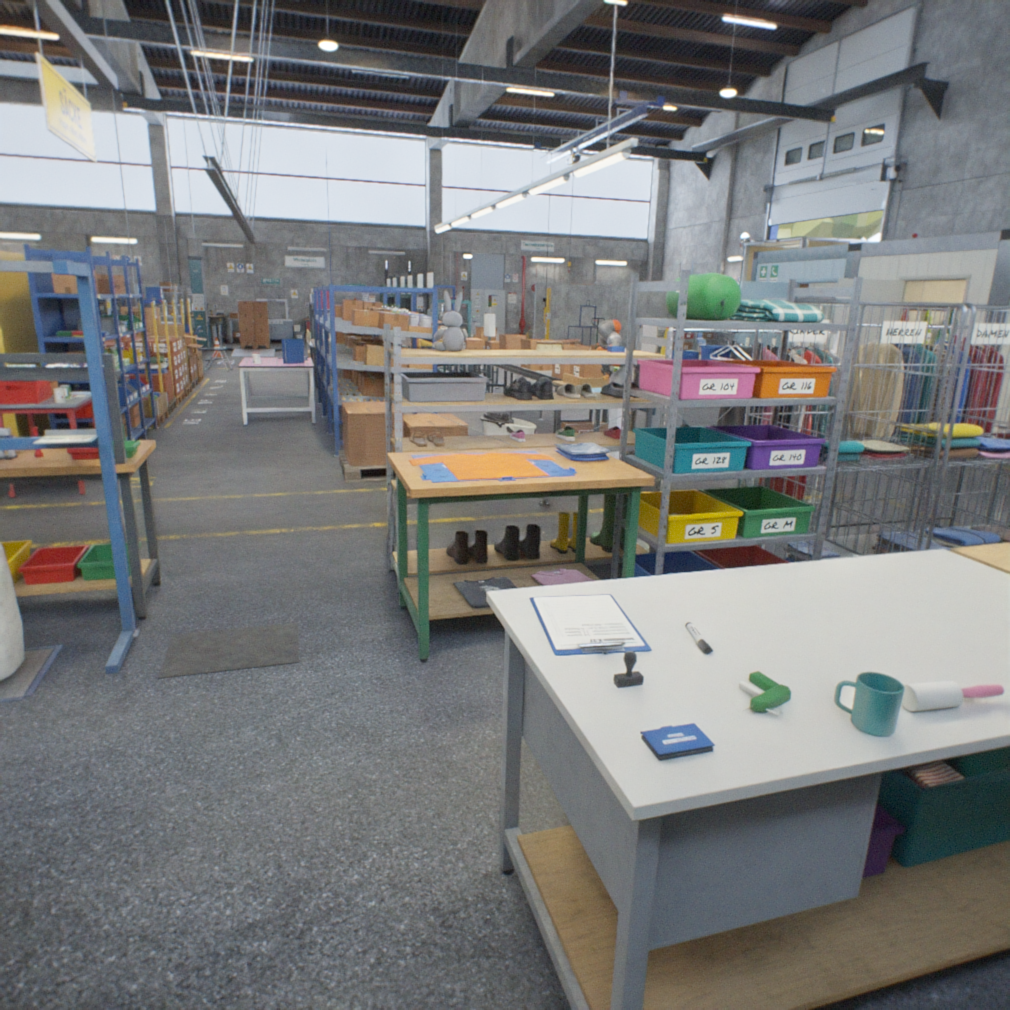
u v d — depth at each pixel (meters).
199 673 3.213
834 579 2.124
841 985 1.610
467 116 19.958
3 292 6.365
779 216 21.116
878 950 1.701
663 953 1.677
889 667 1.609
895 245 9.763
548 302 22.531
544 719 1.822
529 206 26.402
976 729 1.379
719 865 1.347
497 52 17.016
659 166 27.004
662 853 1.296
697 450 3.470
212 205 23.445
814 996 1.583
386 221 25.115
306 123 20.081
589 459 3.703
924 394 4.913
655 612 1.862
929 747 1.318
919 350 4.944
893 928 1.762
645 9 18.131
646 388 3.686
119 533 3.403
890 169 17.151
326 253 24.723
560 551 4.518
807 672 1.577
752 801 1.327
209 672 3.225
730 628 1.782
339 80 21.309
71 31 2.332
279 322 24.244
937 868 1.956
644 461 3.738
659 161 26.953
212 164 6.145
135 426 8.183
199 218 23.306
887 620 1.853
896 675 1.574
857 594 2.016
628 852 1.265
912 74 15.742
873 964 1.664
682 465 3.472
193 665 3.279
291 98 22.117
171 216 22.707
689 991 1.586
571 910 1.789
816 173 19.575
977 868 1.960
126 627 3.528
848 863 1.454
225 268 23.944
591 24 18.268
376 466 6.614
